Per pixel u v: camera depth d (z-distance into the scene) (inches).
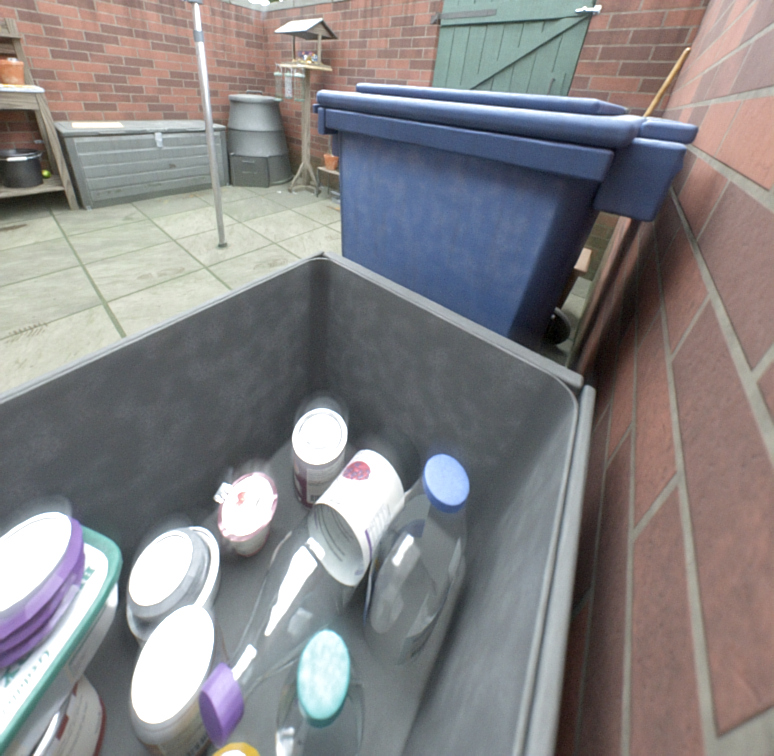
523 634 6.49
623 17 62.88
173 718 9.09
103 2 95.82
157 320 53.81
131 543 13.51
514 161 14.62
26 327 50.11
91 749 10.19
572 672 8.68
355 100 20.12
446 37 87.34
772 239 7.27
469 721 7.04
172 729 9.06
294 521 16.68
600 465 13.47
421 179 19.03
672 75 54.81
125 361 11.80
